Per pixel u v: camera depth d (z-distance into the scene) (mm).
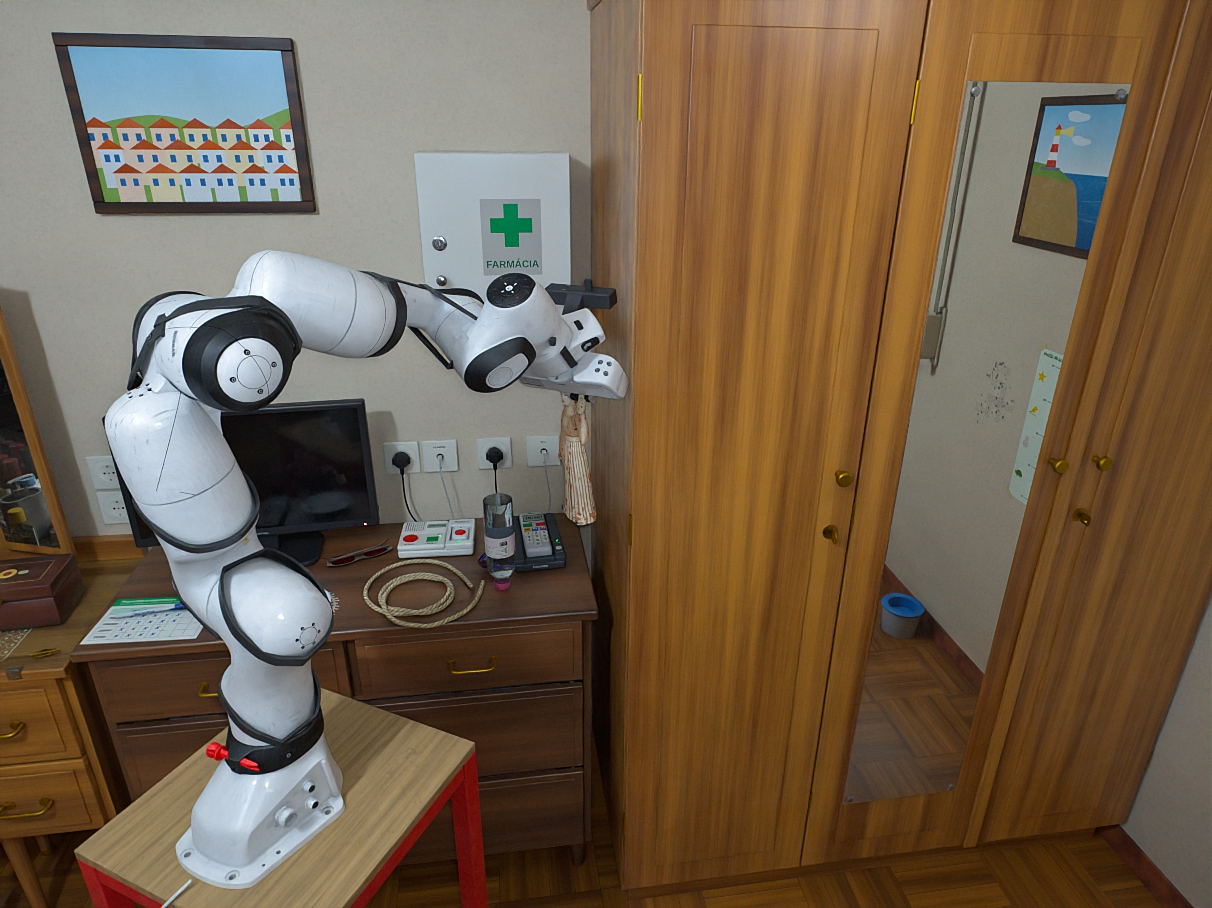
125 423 790
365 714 1258
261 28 1469
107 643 1455
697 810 1658
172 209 1549
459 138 1595
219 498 858
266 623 885
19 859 1673
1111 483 1479
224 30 1461
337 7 1474
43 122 1475
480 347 1098
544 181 1524
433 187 1497
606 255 1487
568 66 1573
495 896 1827
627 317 1285
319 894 966
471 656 1569
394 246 1659
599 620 1918
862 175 1179
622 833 1661
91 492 1770
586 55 1570
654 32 1059
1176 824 1778
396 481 1872
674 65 1079
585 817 1821
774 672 1538
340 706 1275
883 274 1247
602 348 1611
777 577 1447
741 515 1382
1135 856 1892
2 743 1498
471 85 1560
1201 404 1438
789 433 1331
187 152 1516
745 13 1067
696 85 1090
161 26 1444
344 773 1145
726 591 1442
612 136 1344
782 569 1442
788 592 1465
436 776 1141
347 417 1656
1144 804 1867
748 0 1061
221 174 1540
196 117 1495
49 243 1558
